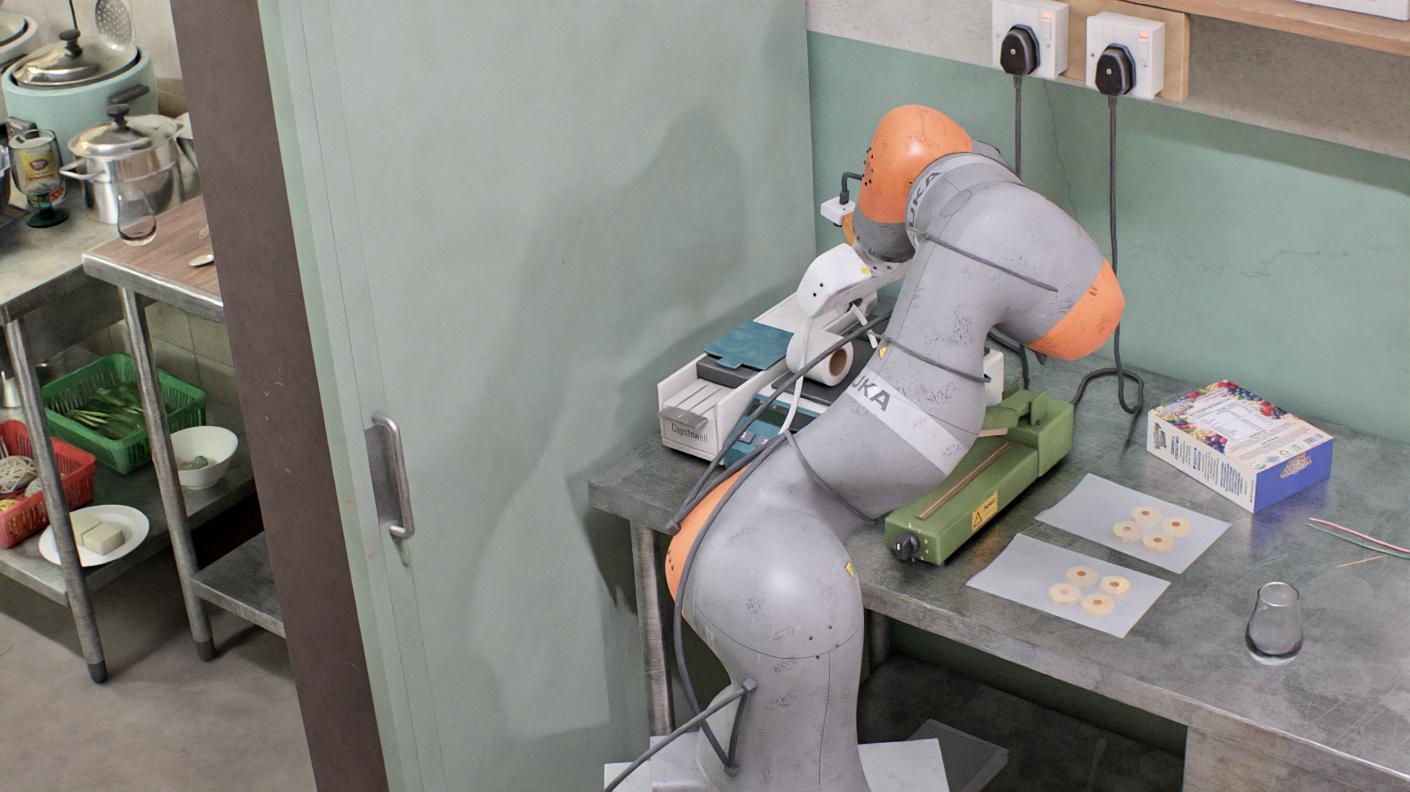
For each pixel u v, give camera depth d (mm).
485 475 2814
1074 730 3377
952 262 2170
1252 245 2879
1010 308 2188
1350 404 2889
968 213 2175
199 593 3934
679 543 2269
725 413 2875
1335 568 2618
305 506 2796
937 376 2178
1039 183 3053
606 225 2878
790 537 2187
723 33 2971
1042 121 3004
